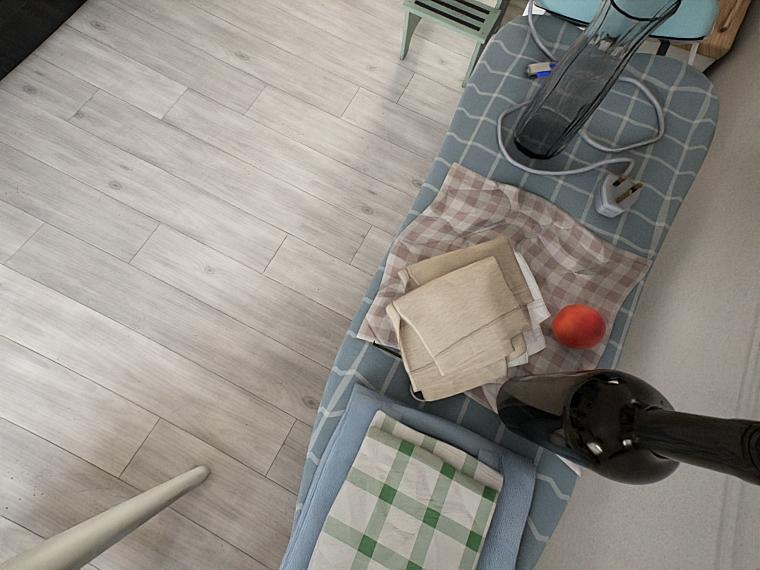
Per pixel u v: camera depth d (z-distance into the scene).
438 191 0.536
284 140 1.546
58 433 1.204
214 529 1.144
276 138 1.547
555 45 0.620
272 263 1.390
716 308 0.463
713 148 0.639
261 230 1.426
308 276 1.381
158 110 1.559
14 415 1.215
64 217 1.408
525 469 0.424
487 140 0.564
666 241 0.620
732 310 0.442
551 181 0.548
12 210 1.407
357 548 0.380
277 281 1.371
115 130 1.522
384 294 0.486
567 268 0.509
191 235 1.409
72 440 1.199
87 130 1.516
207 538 1.137
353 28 1.730
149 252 1.383
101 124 1.527
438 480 0.400
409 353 0.448
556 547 0.524
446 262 0.486
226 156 1.512
